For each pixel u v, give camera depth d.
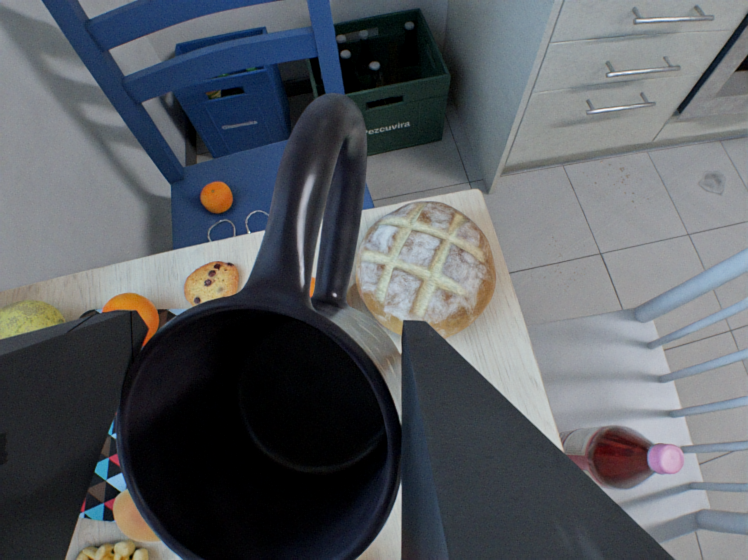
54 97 0.716
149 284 0.497
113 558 0.380
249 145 1.430
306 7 1.235
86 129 0.816
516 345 0.457
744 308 0.539
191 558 0.111
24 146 0.621
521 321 0.466
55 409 0.088
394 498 0.107
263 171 0.887
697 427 1.093
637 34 0.831
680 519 0.627
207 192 0.820
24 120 0.626
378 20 1.286
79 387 0.097
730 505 1.013
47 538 0.082
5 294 0.500
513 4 0.887
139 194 1.015
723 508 1.012
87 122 0.823
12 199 0.580
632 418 0.690
